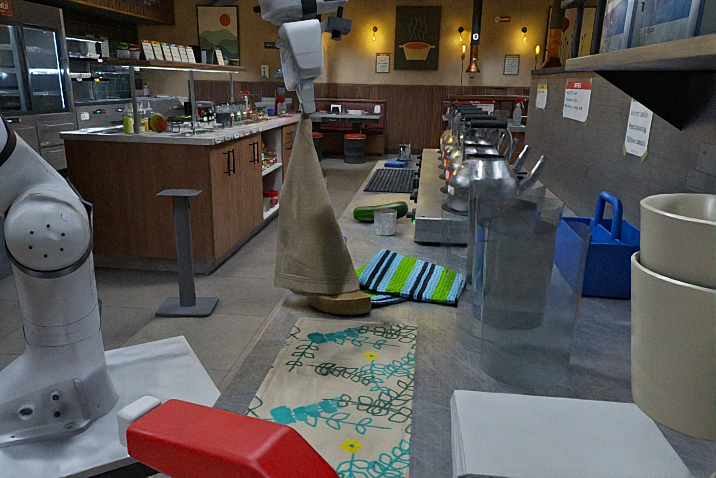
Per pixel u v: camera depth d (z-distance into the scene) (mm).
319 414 628
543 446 483
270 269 3861
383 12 9596
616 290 984
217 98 10338
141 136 3523
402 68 9774
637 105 1199
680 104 981
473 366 743
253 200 4442
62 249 800
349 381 698
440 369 733
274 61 10043
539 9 9289
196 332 2885
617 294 986
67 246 807
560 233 1132
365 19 9662
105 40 9239
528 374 726
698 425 261
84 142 3587
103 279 3612
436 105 9885
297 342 799
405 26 9584
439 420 623
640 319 272
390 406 646
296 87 874
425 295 955
